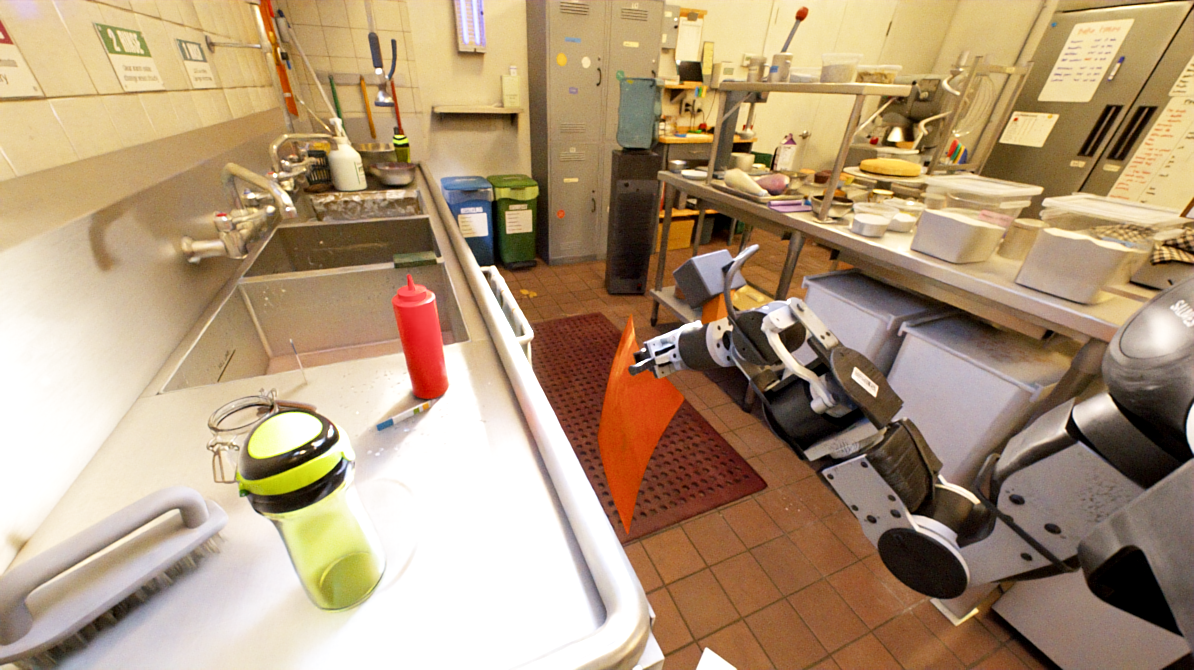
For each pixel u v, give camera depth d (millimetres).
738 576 1293
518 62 3053
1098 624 991
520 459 541
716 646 1129
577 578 412
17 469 432
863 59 4135
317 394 640
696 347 464
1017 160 3326
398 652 355
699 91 3452
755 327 411
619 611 357
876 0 3878
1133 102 2768
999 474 284
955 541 320
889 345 1388
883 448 339
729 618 1190
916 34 4225
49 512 457
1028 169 3276
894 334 1363
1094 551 199
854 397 345
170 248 775
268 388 649
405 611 382
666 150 3319
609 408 733
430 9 2725
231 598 387
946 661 1114
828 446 381
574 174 3157
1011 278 1020
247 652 351
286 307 1033
